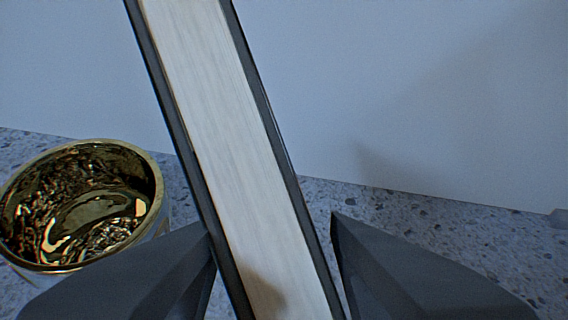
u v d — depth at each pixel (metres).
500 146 0.644
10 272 0.628
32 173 0.557
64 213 0.625
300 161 0.753
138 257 0.095
